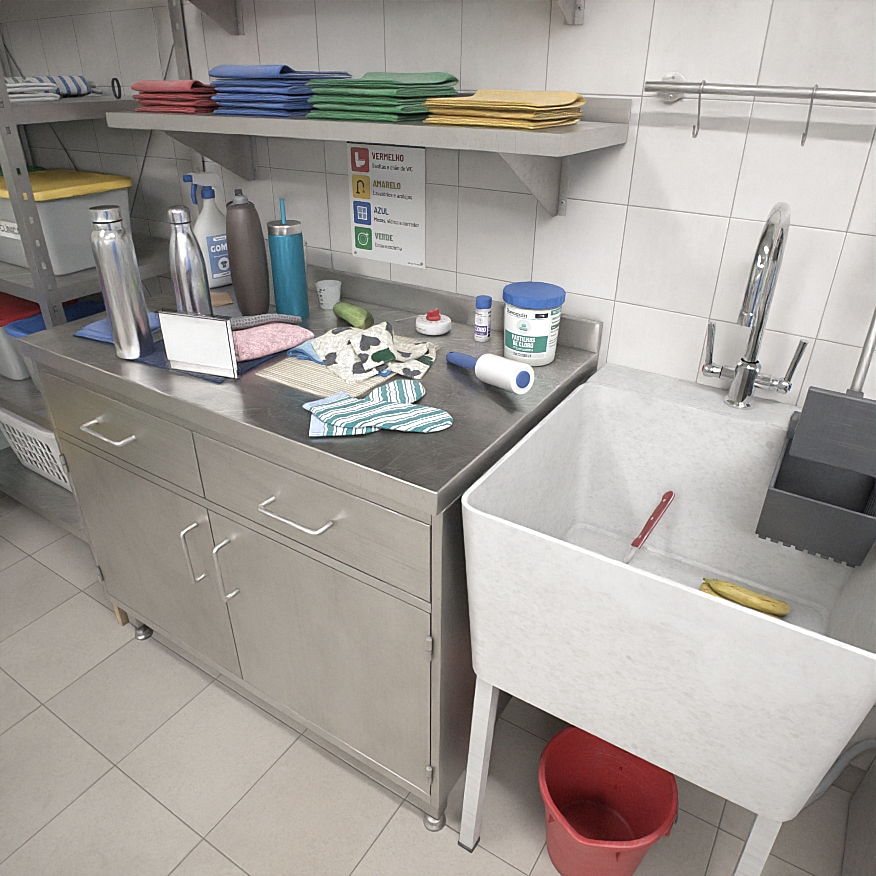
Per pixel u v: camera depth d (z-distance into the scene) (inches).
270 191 64.28
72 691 65.41
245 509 46.34
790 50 37.80
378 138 41.75
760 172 41.33
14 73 78.83
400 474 36.06
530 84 46.75
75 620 74.00
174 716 63.15
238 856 51.71
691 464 46.88
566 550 32.14
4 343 86.92
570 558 32.24
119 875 50.14
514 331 48.29
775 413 44.65
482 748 45.32
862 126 37.46
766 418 43.99
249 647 55.08
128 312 47.84
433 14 48.34
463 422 41.40
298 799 56.05
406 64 51.17
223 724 62.50
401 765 49.61
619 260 48.67
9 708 63.40
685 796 56.47
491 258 54.32
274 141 61.43
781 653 28.11
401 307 60.35
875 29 35.27
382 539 39.44
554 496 48.07
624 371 50.61
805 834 53.35
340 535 41.54
